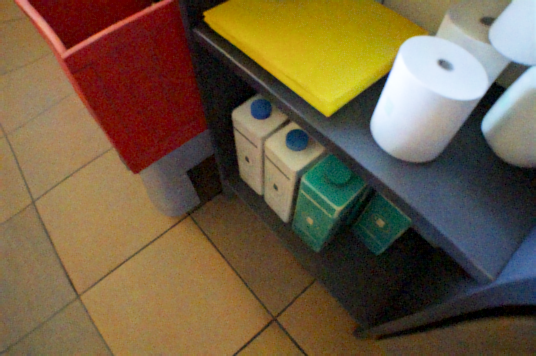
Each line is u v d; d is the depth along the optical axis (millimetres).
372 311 539
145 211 749
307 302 643
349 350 594
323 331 614
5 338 603
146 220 738
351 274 573
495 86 319
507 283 202
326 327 618
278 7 349
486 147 276
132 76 407
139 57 395
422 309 331
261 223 731
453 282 309
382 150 274
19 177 801
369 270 576
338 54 306
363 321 531
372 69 296
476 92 202
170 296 650
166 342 604
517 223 237
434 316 311
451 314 282
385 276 570
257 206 644
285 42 316
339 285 563
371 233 556
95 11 551
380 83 316
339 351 594
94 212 748
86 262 685
